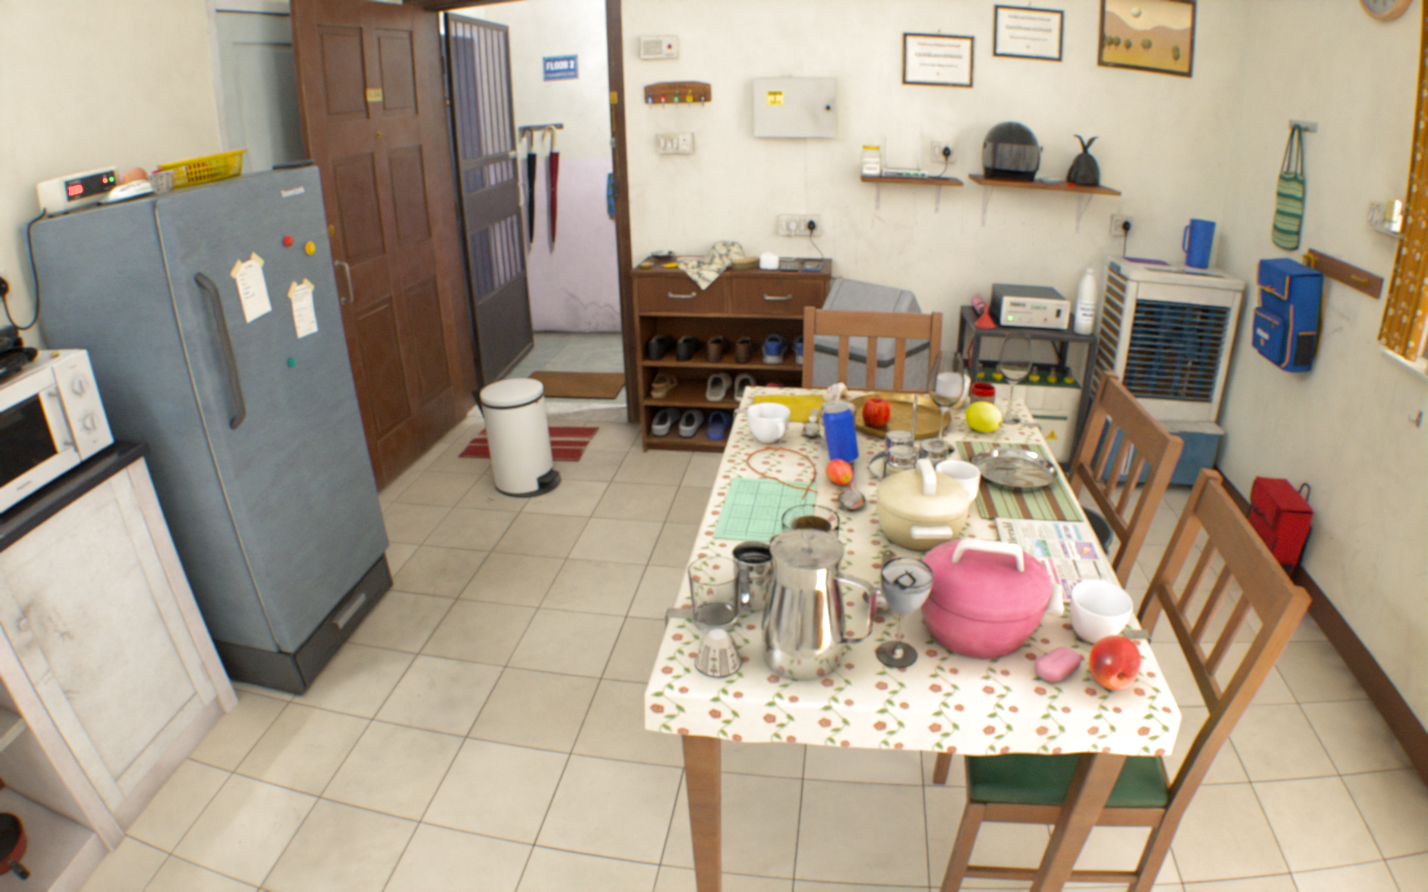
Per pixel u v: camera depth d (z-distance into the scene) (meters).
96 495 1.495
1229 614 2.284
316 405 2.043
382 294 3.096
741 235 3.365
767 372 3.615
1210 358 2.971
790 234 3.297
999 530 1.398
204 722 1.858
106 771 1.472
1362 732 1.722
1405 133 1.678
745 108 3.119
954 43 2.862
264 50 2.443
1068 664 1.026
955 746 1.014
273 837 1.581
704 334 3.579
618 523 2.961
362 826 1.643
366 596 2.378
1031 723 0.981
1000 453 1.689
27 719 1.254
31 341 1.629
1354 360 2.046
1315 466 2.274
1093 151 2.959
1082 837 1.129
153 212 1.436
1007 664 1.071
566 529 2.924
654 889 1.529
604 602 2.500
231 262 1.645
